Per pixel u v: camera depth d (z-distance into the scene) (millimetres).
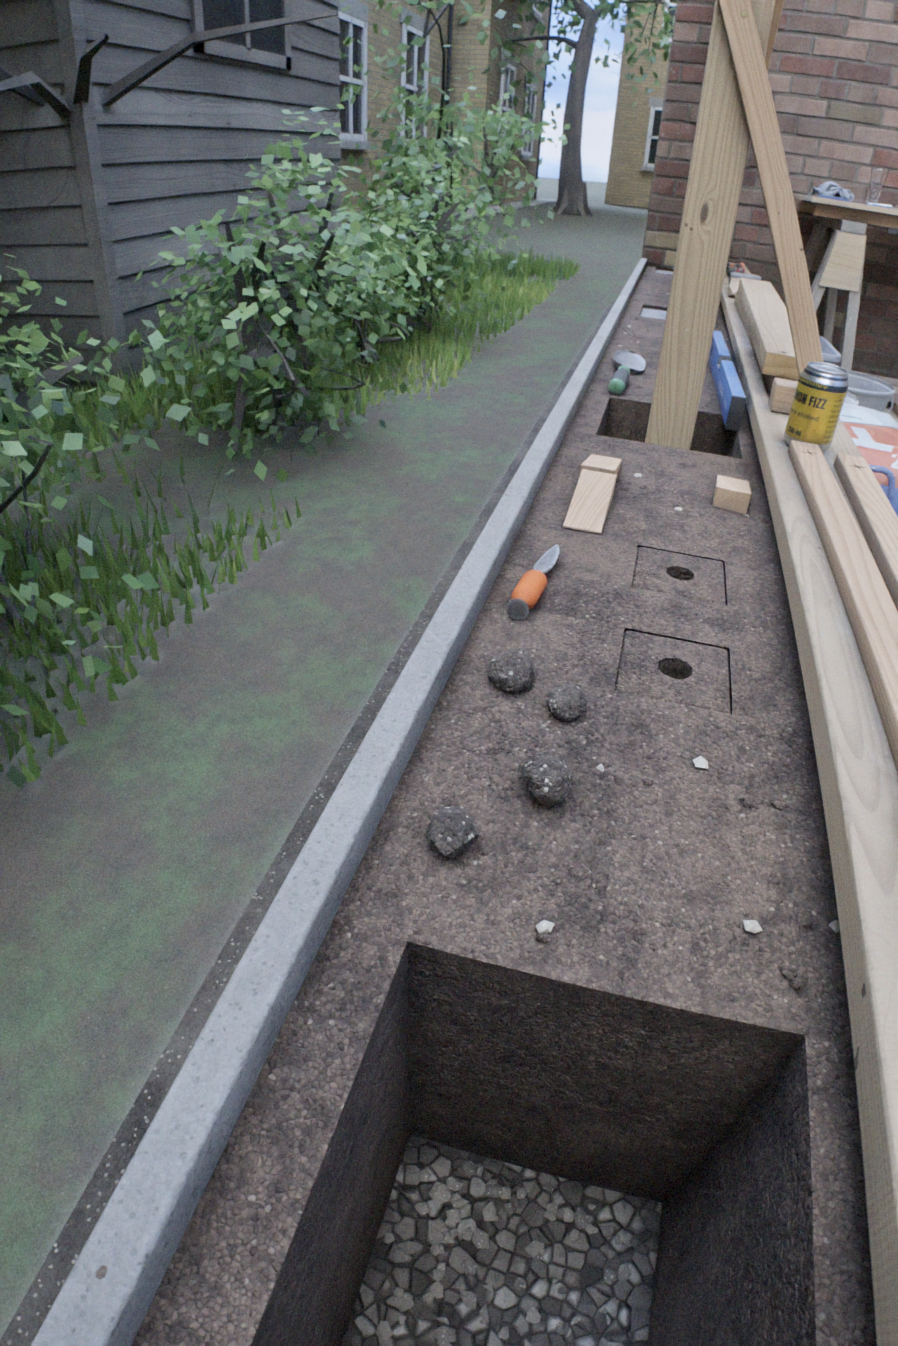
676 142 2798
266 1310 275
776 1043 383
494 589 734
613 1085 461
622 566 786
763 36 824
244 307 1590
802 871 466
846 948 375
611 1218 559
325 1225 347
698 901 447
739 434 1186
